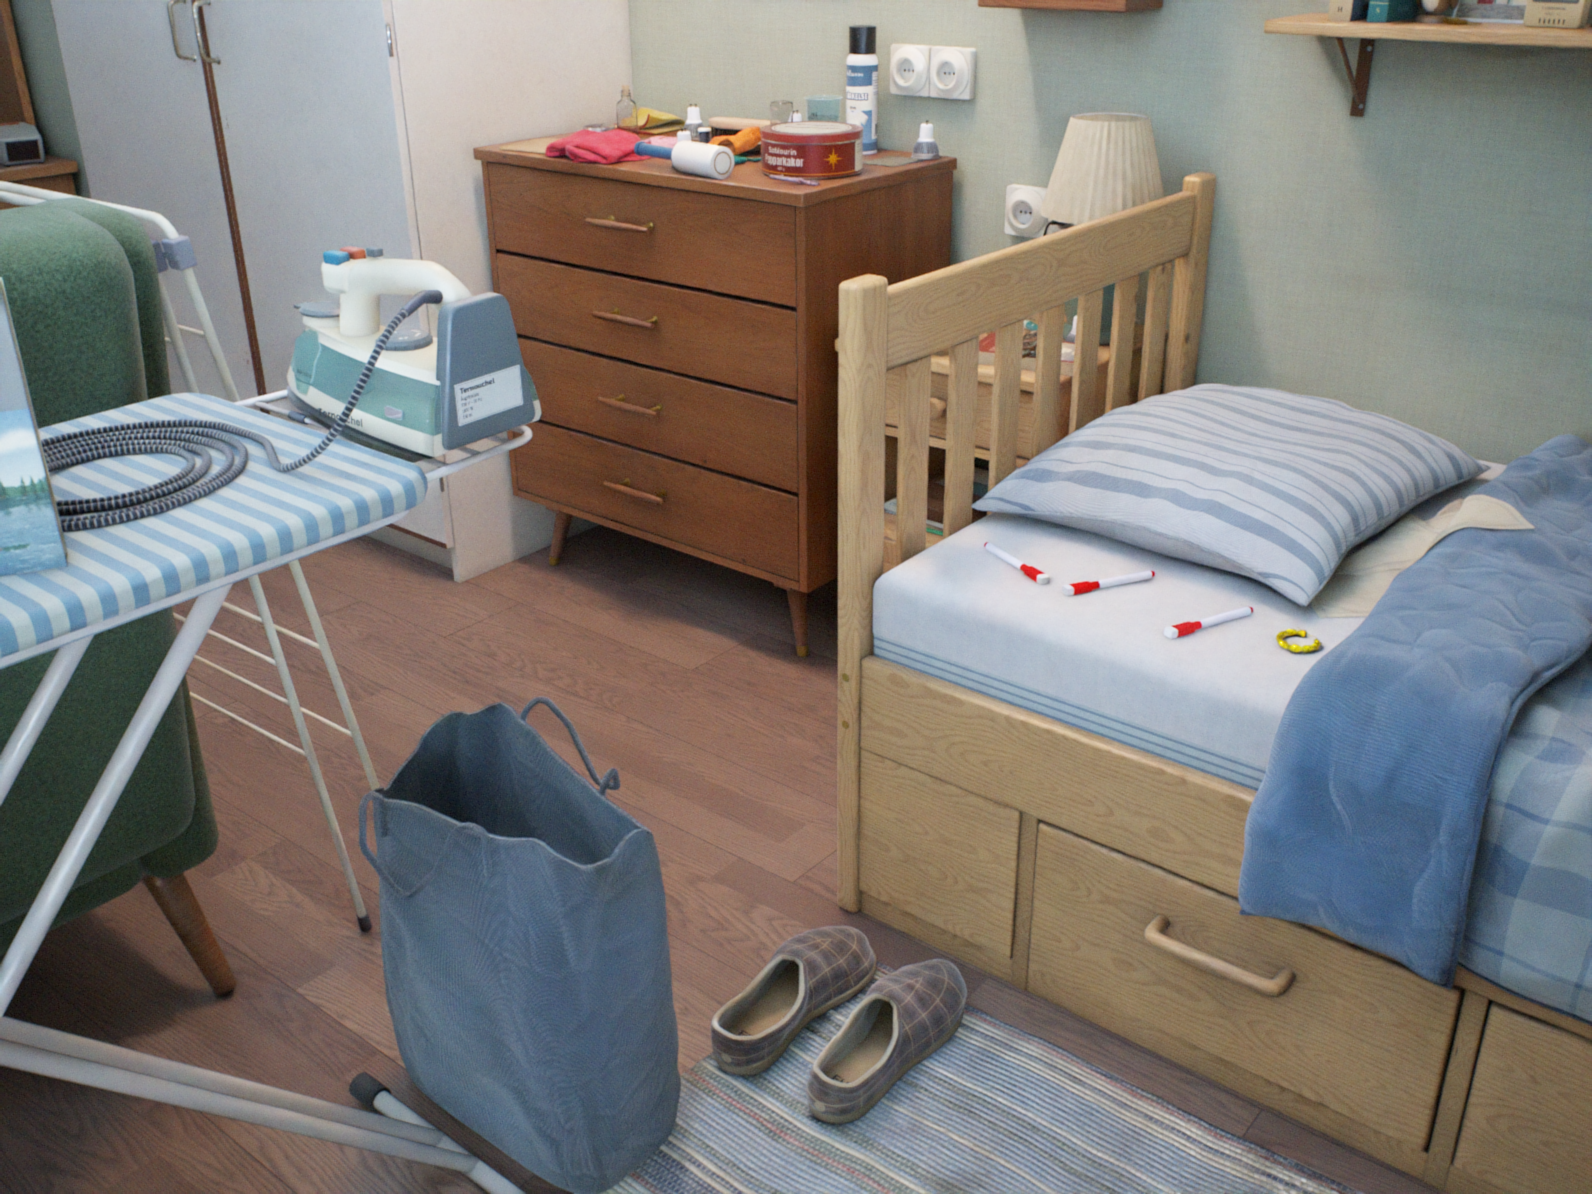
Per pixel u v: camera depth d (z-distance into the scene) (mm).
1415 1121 1599
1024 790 1794
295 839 2240
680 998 1910
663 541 2838
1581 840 1355
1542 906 1391
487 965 1516
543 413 2936
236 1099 1348
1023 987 1915
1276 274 2364
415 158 2724
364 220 2834
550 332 2842
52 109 3488
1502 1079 1516
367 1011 1892
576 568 3140
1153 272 2297
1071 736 1721
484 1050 1570
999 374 2009
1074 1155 1661
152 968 1972
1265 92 2279
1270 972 1653
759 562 2691
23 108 3478
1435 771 1396
